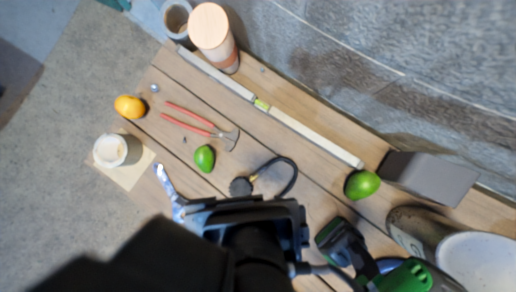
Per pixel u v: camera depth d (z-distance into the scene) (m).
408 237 0.344
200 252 0.074
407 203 0.405
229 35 0.356
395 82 0.276
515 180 0.342
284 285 0.094
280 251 0.122
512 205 0.424
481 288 0.283
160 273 0.060
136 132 0.523
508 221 0.383
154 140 0.516
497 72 0.201
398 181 0.331
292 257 0.155
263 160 0.459
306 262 0.141
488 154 0.314
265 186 0.457
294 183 0.432
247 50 0.516
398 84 0.276
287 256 0.166
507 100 0.222
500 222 0.384
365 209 0.417
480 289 0.283
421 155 0.322
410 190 0.338
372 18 0.214
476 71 0.208
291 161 0.436
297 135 0.446
